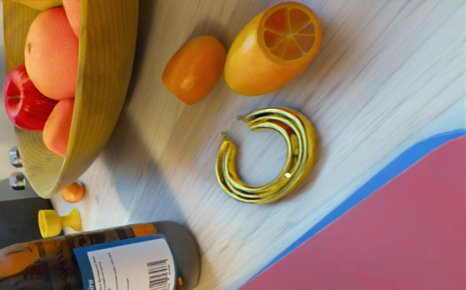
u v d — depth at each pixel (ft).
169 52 0.612
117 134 0.881
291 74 0.354
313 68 0.371
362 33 0.322
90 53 0.483
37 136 1.210
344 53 0.340
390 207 0.307
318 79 0.368
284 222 0.440
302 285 0.408
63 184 0.761
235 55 0.373
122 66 0.568
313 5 0.360
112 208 1.001
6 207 1.727
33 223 1.668
